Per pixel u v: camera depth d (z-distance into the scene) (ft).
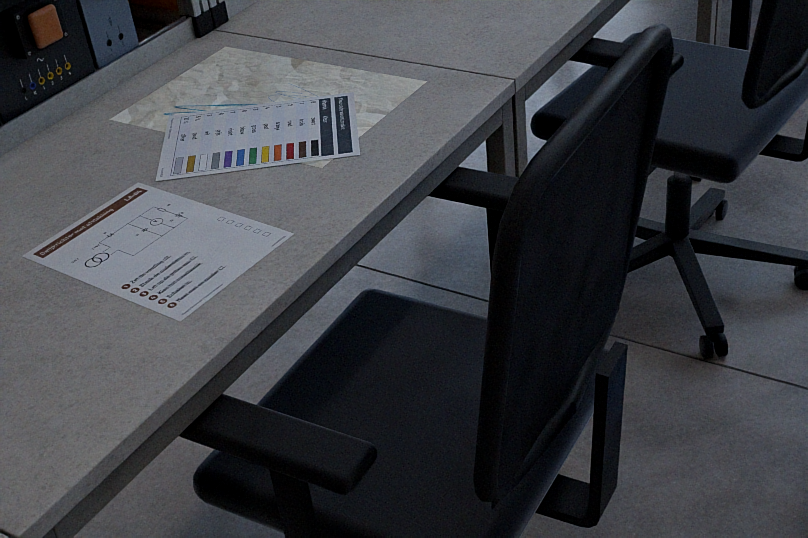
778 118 7.009
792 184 9.177
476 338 5.400
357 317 5.634
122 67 6.139
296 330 8.193
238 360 4.214
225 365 4.150
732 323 7.768
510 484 4.174
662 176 9.482
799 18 6.556
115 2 6.020
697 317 7.860
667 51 4.147
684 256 7.845
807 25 6.767
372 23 6.517
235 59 6.274
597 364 5.168
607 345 7.703
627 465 6.750
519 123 5.916
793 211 8.847
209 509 6.788
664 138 6.841
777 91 6.629
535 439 4.331
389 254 8.904
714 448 6.796
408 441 4.854
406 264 8.763
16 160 5.506
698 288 7.615
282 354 7.975
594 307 4.552
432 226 9.185
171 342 4.147
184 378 3.963
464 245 8.905
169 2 6.629
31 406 3.918
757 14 12.066
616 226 4.472
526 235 3.449
